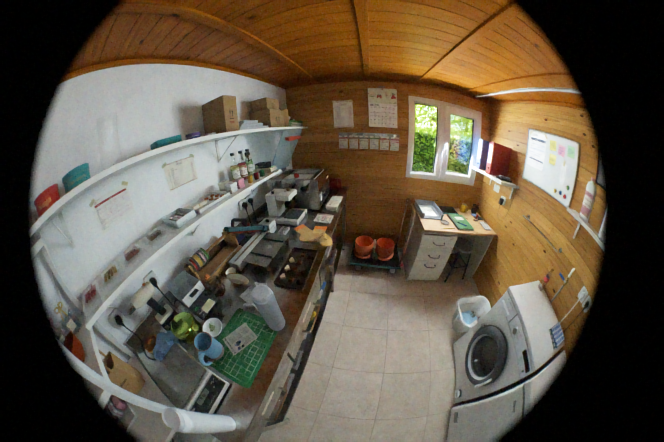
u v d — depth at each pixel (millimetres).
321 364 1002
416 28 358
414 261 1524
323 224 1222
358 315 1405
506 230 921
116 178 329
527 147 540
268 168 1187
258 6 264
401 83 1234
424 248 1421
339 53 792
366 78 1287
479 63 394
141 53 185
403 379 762
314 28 487
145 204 495
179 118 589
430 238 1356
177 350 339
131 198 418
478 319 936
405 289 1588
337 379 872
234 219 805
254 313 606
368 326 1283
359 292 1651
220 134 654
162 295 553
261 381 349
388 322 1283
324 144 1791
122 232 375
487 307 886
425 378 704
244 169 1052
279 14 344
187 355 336
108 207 302
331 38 593
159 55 286
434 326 1113
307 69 1088
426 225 1373
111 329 195
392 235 2076
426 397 546
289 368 501
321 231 1137
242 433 152
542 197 441
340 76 1300
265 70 987
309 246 1008
